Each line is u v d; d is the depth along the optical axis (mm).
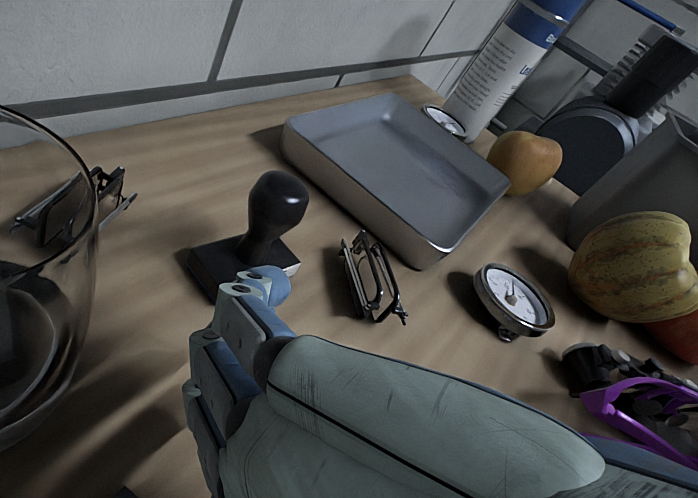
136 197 277
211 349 125
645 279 359
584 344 330
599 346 324
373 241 351
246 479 89
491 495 63
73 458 172
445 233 400
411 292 327
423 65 724
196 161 326
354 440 76
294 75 447
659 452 271
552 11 482
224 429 104
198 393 138
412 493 70
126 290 230
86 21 245
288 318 262
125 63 284
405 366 79
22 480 161
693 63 757
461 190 476
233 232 292
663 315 372
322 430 80
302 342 88
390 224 336
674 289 353
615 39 1619
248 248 247
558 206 575
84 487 167
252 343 96
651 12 1439
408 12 543
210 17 310
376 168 428
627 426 263
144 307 228
